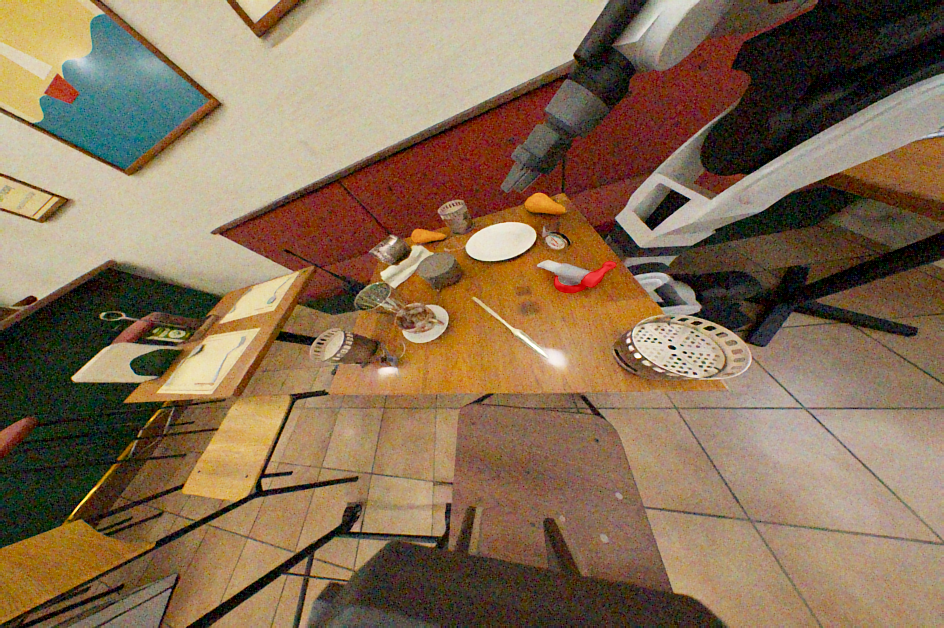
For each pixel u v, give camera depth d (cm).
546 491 42.8
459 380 36.6
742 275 62.7
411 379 40.1
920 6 14.5
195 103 72.9
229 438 82.1
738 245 99.8
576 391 29.6
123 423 146.7
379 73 67.7
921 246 47.0
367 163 88.2
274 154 89.6
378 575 5.5
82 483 129.1
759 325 76.1
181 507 116.8
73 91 69.1
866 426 57.4
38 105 72.1
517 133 79.7
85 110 73.8
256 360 64.2
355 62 65.2
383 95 72.8
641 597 5.2
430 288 55.2
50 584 40.2
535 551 38.5
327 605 5.7
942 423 53.9
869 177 33.8
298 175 98.7
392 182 97.1
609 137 81.1
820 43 17.5
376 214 113.4
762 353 73.7
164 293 180.8
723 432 65.6
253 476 68.1
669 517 59.4
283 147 87.2
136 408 152.9
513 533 40.8
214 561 93.6
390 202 106.7
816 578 47.5
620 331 32.5
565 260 45.1
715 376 20.4
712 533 55.5
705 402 71.1
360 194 102.5
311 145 86.8
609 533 36.8
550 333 36.2
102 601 96.4
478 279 50.9
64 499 123.3
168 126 78.9
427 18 57.9
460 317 45.4
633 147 84.3
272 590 80.1
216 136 82.7
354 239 130.4
